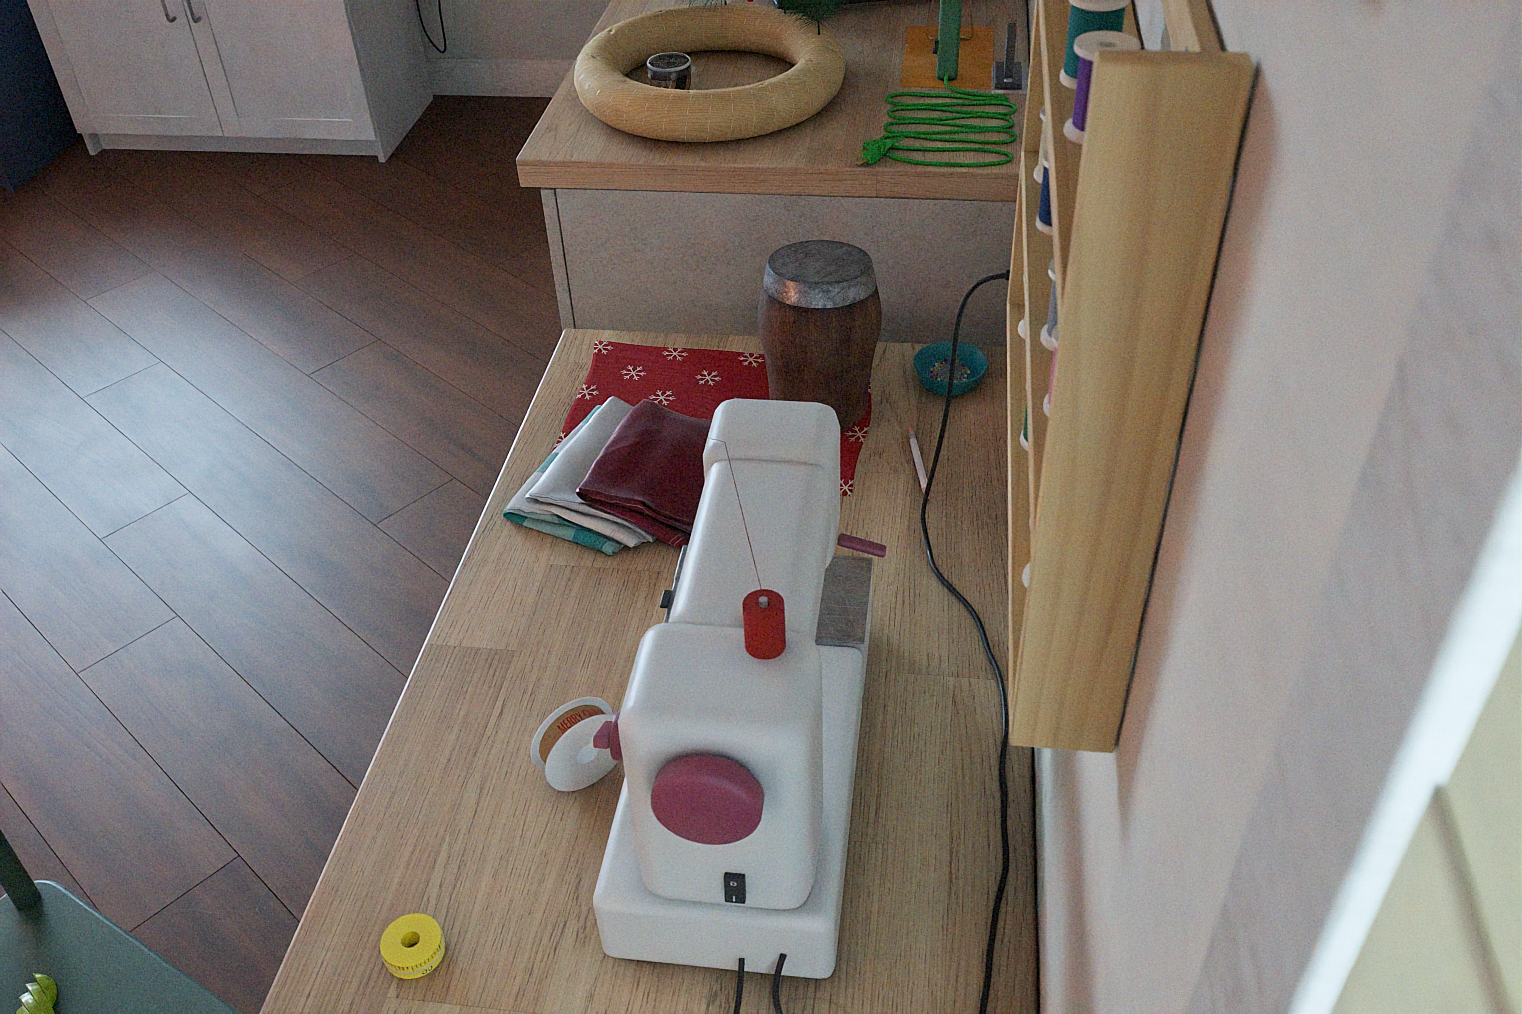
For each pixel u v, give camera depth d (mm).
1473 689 212
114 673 2245
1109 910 651
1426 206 276
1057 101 660
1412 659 221
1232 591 430
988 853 1040
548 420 1492
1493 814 166
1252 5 452
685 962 961
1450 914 174
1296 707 288
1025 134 868
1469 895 169
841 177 1590
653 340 1607
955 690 1168
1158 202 468
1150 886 544
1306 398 357
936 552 1304
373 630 2300
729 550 914
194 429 2766
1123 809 626
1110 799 670
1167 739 527
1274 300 398
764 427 1010
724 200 1631
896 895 1014
